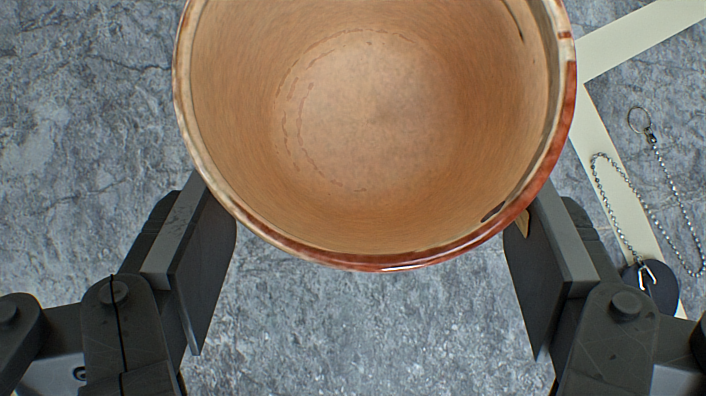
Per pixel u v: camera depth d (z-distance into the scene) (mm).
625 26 247
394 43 167
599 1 246
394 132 171
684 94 250
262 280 225
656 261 239
